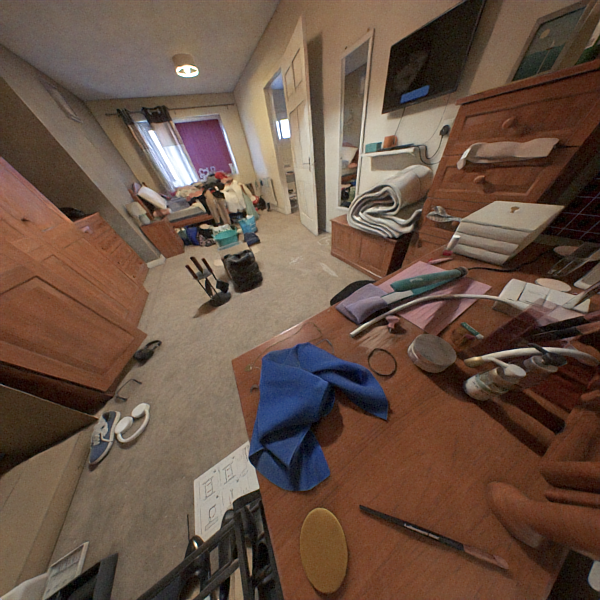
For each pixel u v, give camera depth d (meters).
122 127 3.227
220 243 2.541
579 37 0.675
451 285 0.464
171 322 1.641
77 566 0.639
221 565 0.511
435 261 0.547
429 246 1.129
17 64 1.713
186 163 3.819
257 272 1.871
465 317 0.385
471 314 0.389
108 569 0.604
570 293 0.382
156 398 1.090
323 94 1.780
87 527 0.712
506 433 0.236
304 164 2.284
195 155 3.998
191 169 4.006
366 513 0.203
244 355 0.396
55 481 0.776
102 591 0.570
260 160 3.979
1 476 0.821
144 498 0.752
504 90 0.637
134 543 0.662
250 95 3.084
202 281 2.166
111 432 0.958
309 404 0.268
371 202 1.327
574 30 0.644
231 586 0.393
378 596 0.165
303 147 2.142
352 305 0.434
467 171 0.824
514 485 0.203
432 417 0.261
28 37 1.616
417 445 0.240
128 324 1.297
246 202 3.650
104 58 2.052
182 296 1.966
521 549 0.172
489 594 0.158
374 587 0.169
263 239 2.988
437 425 0.253
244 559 0.343
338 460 0.241
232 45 2.254
